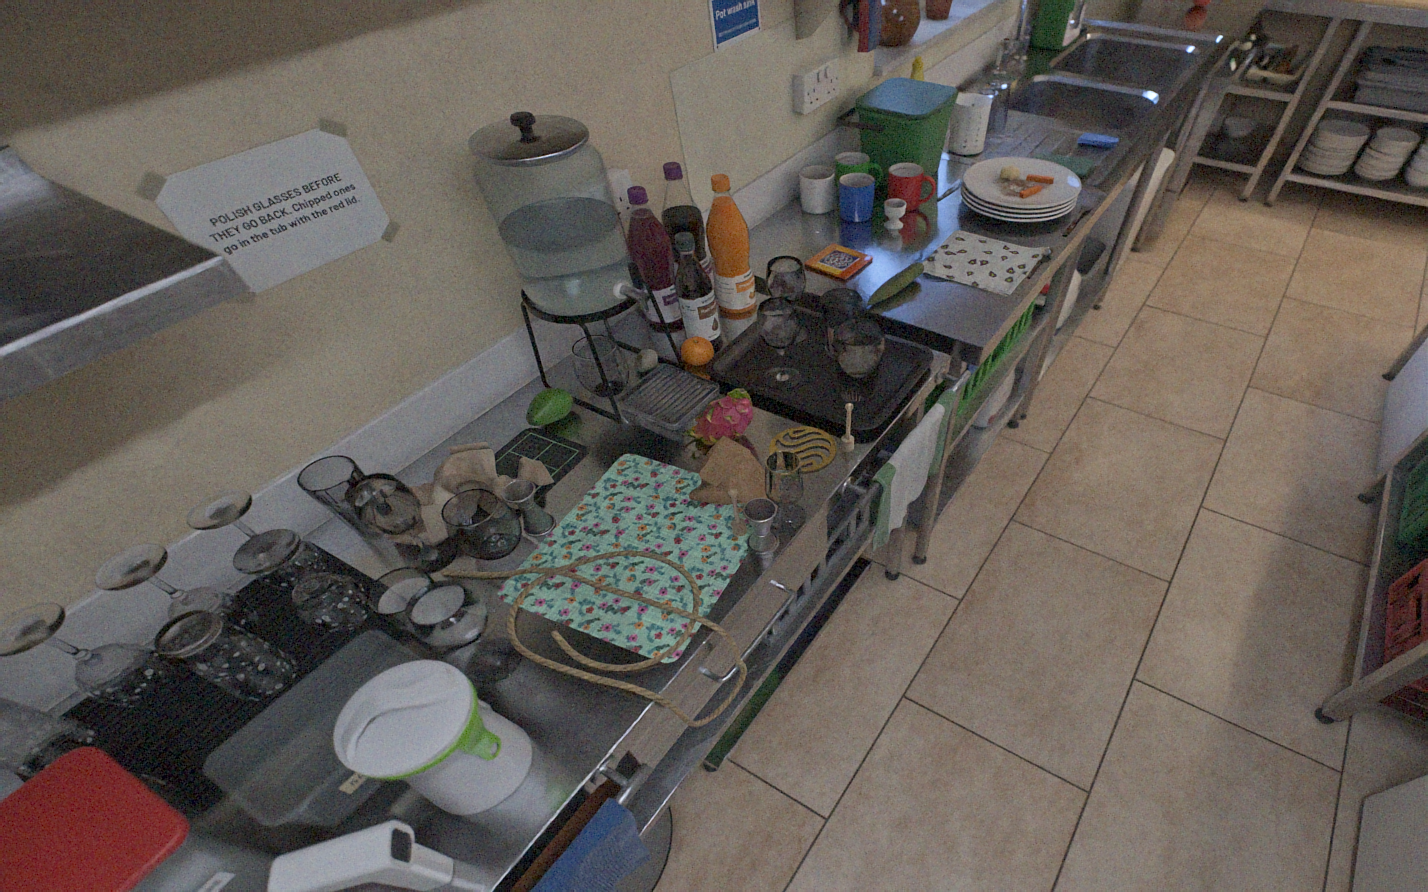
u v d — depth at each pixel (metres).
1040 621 1.898
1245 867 1.495
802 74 1.523
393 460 1.104
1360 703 1.588
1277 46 3.366
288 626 0.924
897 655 1.834
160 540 0.885
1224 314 2.847
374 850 0.609
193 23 0.705
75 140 0.672
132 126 0.701
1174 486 2.223
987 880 1.481
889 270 1.506
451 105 0.949
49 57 0.637
